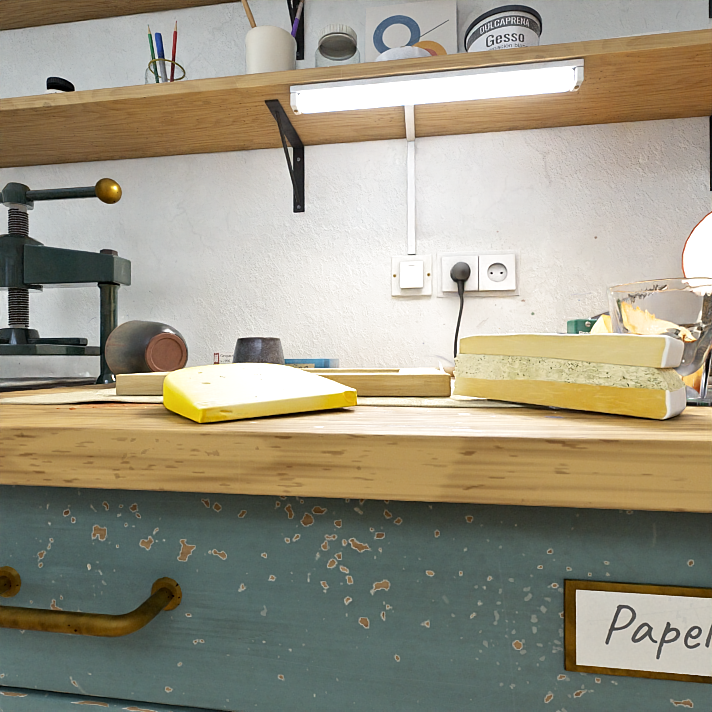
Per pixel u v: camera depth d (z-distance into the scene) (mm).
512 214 901
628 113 837
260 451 215
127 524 257
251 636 246
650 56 678
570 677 223
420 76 715
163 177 1009
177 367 589
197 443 219
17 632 267
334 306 952
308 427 227
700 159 853
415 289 920
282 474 213
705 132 852
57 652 263
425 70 710
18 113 828
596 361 272
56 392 481
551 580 224
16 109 814
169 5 992
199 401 252
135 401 350
